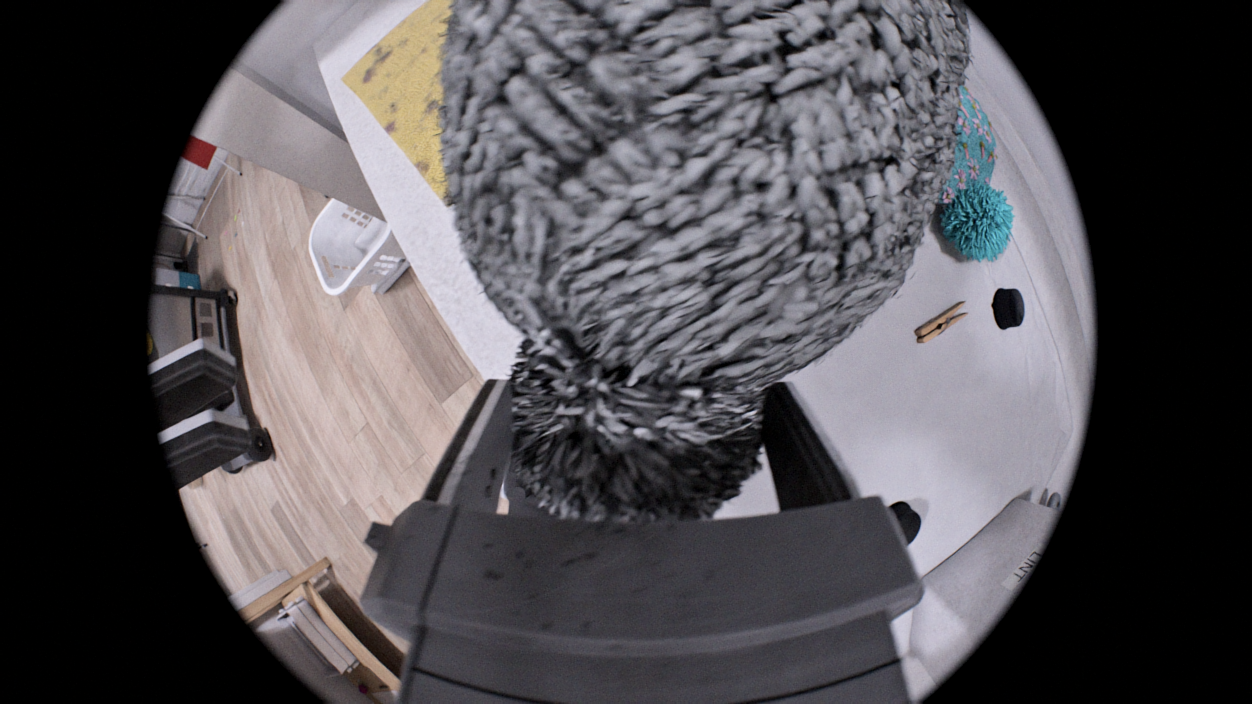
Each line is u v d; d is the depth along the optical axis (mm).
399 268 1189
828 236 56
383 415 1234
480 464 91
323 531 1256
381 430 1234
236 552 1334
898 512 230
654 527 57
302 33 270
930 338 234
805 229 57
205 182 1333
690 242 58
